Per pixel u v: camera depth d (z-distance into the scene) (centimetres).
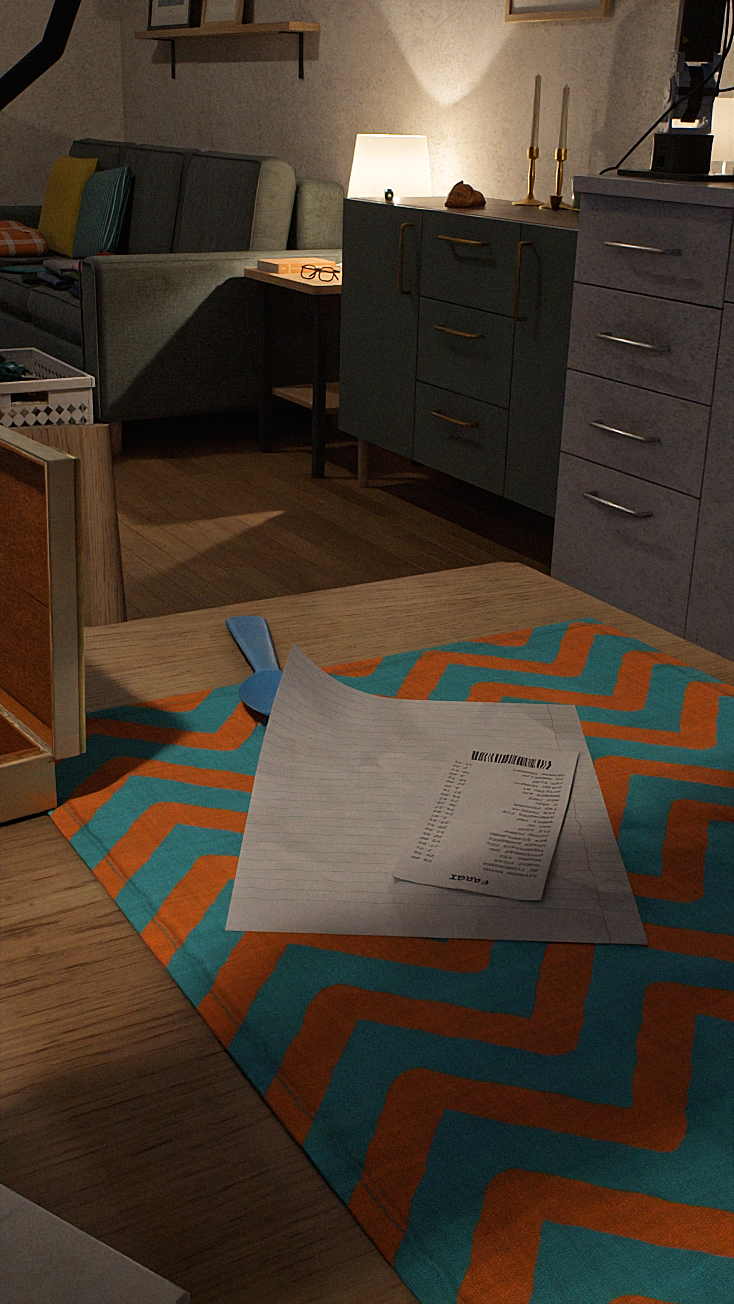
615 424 262.7
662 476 253.8
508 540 352.1
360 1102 40.9
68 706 56.0
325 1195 37.6
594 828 56.7
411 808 57.9
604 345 261.8
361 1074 42.1
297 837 55.4
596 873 53.4
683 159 249.6
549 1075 42.3
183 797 58.4
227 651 74.5
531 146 354.0
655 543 258.3
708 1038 44.2
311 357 440.2
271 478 403.6
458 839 55.5
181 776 60.2
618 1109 40.9
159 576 318.4
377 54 420.5
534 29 356.5
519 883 52.4
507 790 59.4
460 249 327.6
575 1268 35.3
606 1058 43.1
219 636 76.6
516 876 52.9
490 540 351.7
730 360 234.8
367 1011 45.0
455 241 322.7
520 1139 39.6
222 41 506.4
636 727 66.4
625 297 254.7
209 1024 44.2
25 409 406.6
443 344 340.0
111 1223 36.5
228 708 67.2
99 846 54.4
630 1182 38.1
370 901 51.1
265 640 73.6
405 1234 36.2
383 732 64.9
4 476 58.2
